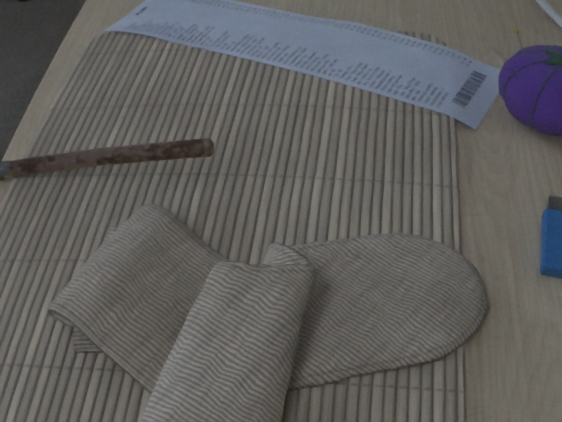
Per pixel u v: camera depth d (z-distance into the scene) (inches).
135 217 13.07
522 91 14.62
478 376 12.50
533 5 18.86
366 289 12.93
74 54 17.07
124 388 11.94
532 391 12.40
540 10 18.73
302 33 17.14
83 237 13.56
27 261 13.25
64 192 14.18
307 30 17.22
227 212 13.93
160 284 12.51
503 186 14.81
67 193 14.17
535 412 12.20
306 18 17.75
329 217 13.93
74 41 17.40
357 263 13.21
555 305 13.32
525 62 14.67
